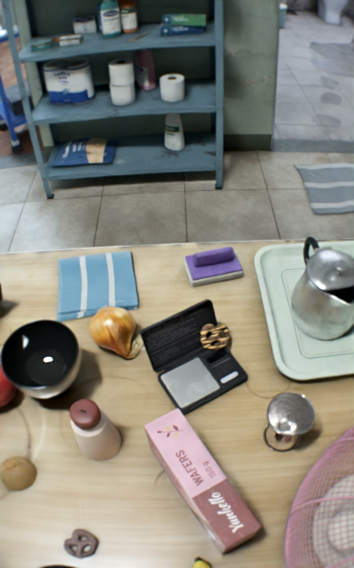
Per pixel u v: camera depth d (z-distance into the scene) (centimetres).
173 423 55.5
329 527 50.1
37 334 68.0
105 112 186.2
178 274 83.2
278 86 298.7
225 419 64.3
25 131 272.5
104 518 54.9
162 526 54.0
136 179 227.7
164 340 68.3
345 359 69.0
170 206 212.1
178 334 69.0
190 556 50.8
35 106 216.6
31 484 57.8
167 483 58.2
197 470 51.1
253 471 58.6
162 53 197.3
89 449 57.9
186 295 80.0
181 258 85.8
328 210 204.8
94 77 206.1
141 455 61.2
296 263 83.1
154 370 68.5
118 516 55.1
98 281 82.3
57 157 218.1
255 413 64.6
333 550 48.3
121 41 164.2
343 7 398.8
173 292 80.5
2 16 202.9
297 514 48.9
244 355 71.4
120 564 50.3
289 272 81.7
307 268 67.3
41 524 54.0
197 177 226.3
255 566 49.2
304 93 291.5
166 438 54.1
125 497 57.0
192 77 207.7
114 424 64.5
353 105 280.5
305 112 271.5
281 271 82.0
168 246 88.1
